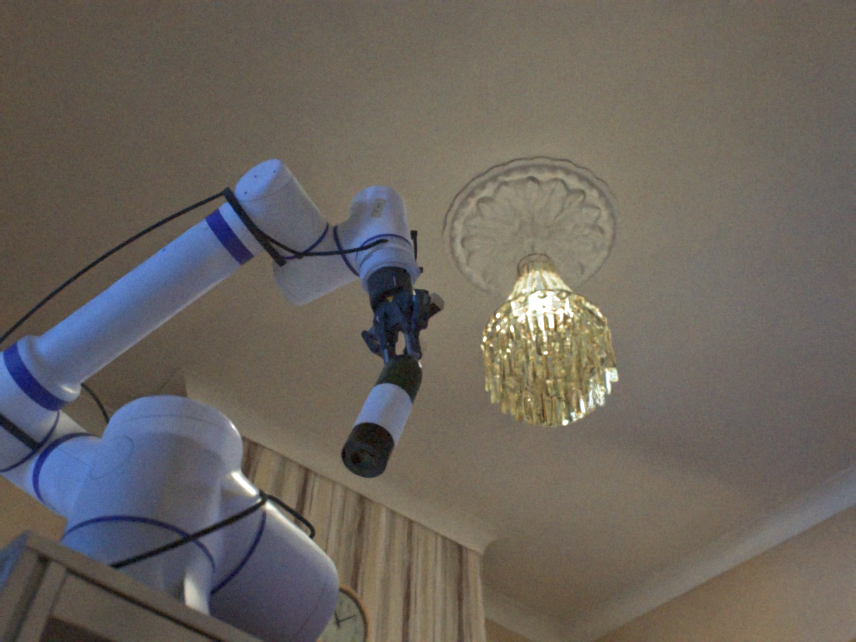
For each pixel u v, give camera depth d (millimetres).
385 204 1455
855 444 3398
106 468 898
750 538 3775
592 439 3409
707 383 3190
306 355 3126
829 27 2306
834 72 2388
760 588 3656
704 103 2450
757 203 2668
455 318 2996
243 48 2359
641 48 2345
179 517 864
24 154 2591
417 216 2713
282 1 2273
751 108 2459
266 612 988
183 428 936
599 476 3561
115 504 854
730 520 3739
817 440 3387
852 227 2724
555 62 2372
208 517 897
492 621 4149
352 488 3498
